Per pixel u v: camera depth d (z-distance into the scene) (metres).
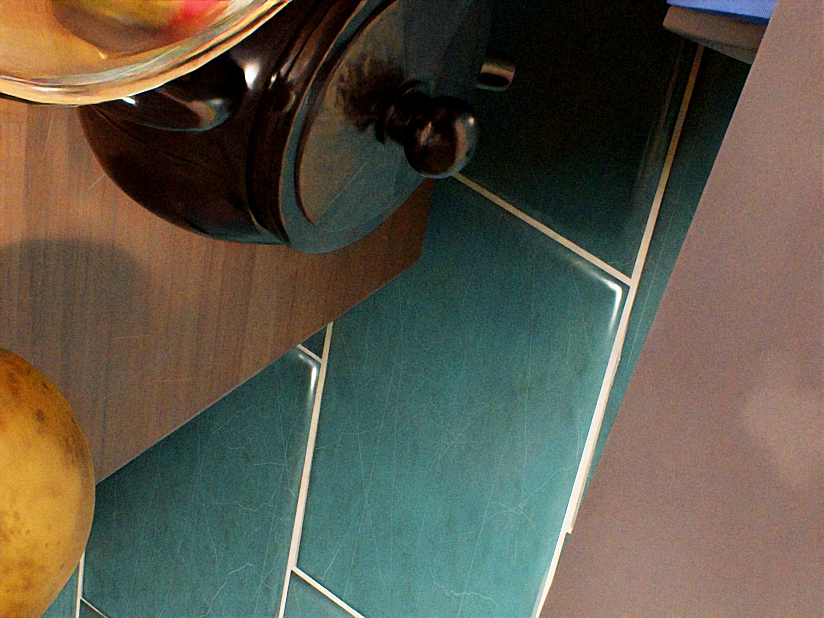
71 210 0.494
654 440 0.101
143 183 0.446
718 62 0.564
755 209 0.099
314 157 0.433
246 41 0.419
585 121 0.603
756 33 0.157
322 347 0.724
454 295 0.668
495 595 0.722
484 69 0.495
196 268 0.553
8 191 0.471
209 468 0.793
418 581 0.745
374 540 0.751
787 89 0.100
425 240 0.665
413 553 0.740
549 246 0.634
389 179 0.462
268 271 0.585
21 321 0.501
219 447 0.783
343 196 0.450
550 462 0.675
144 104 0.395
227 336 0.585
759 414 0.094
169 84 0.397
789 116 0.099
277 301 0.598
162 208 0.450
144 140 0.437
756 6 0.152
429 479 0.716
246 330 0.592
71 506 0.435
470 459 0.698
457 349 0.678
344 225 0.460
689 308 0.102
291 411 0.747
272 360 0.614
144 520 0.837
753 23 0.159
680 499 0.098
